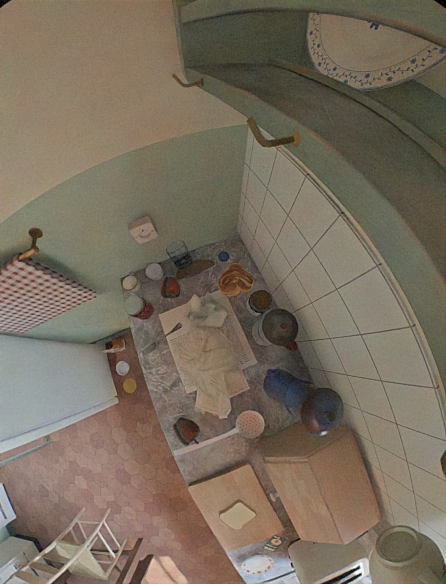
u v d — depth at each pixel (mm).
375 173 53
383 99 94
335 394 291
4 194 217
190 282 676
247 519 389
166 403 546
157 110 241
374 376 276
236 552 361
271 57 129
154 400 548
